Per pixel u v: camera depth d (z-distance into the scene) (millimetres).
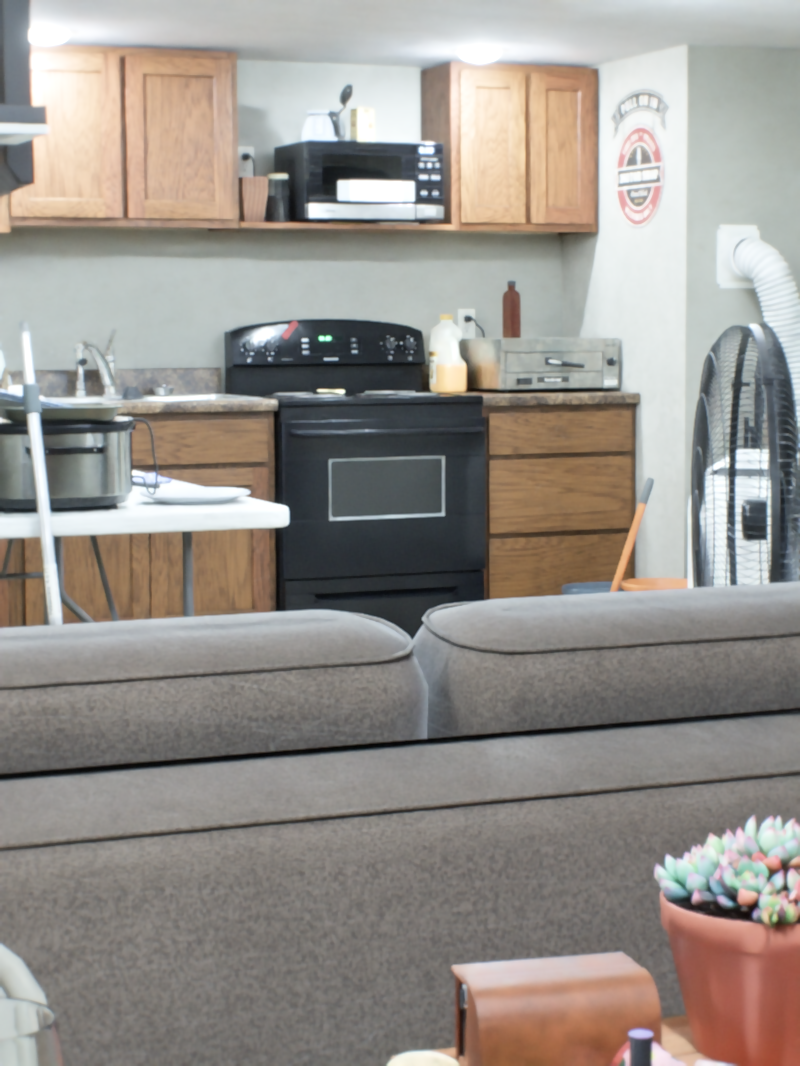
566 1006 1632
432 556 7915
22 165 5399
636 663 2136
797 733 2123
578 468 8176
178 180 7830
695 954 1713
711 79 7877
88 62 7653
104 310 8091
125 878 1809
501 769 1991
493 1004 1621
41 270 7991
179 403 7559
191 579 5450
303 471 7702
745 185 7965
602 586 7822
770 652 2193
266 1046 1863
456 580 7972
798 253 8072
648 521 8224
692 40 7718
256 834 1861
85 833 1813
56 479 5187
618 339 8380
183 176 7836
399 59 8227
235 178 7921
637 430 8273
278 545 7764
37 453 5095
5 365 7970
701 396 4666
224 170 7882
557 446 8135
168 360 8199
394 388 8427
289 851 1866
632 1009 1642
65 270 8024
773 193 8012
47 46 7627
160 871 1821
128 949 1810
